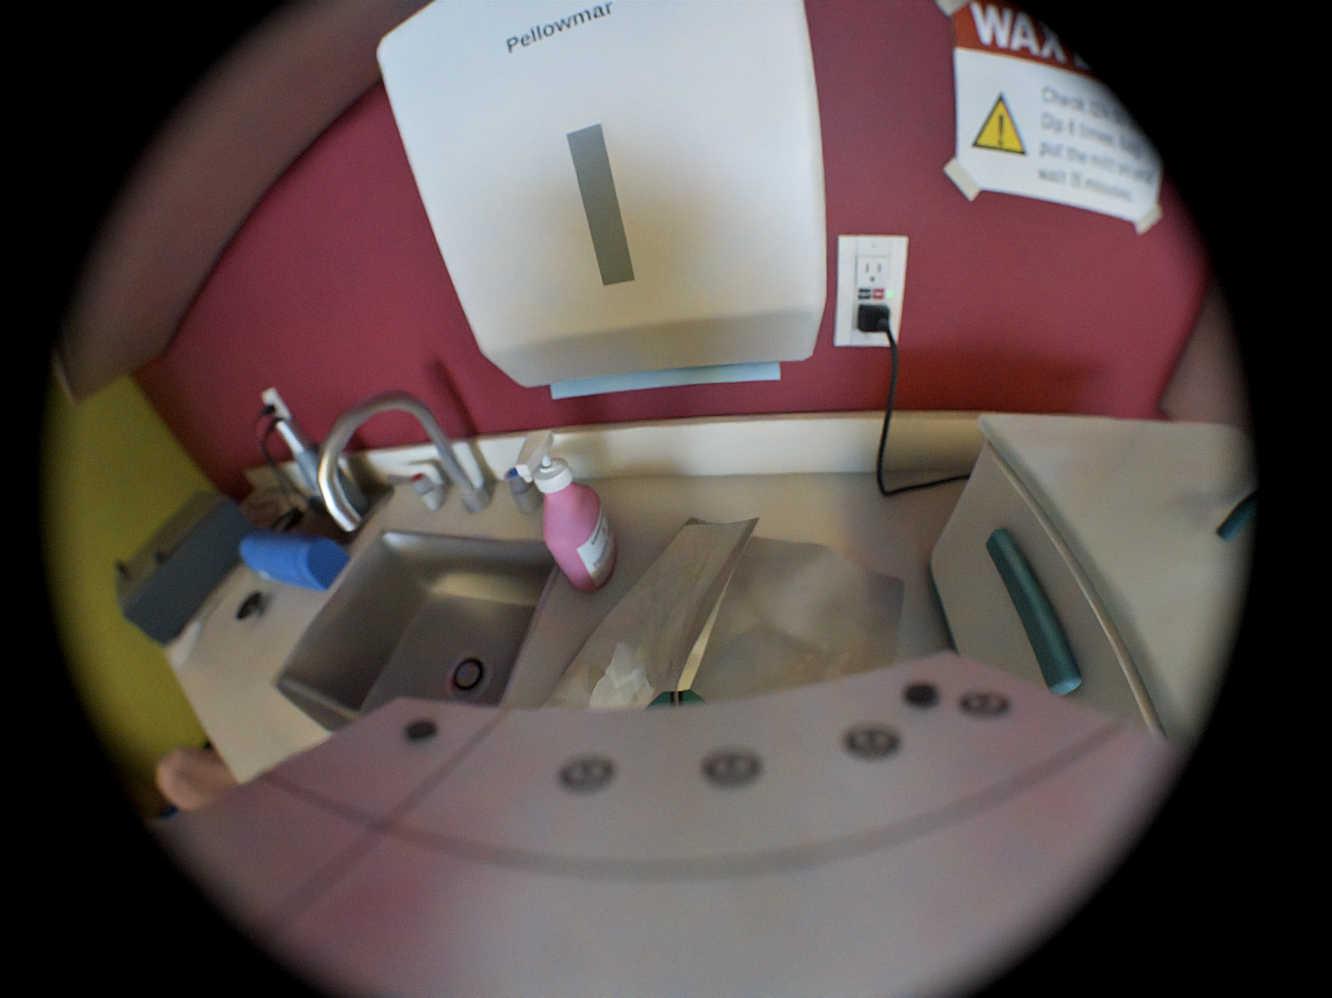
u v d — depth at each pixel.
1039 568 0.126
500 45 0.124
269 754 0.229
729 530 0.178
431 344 0.431
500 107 0.153
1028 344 0.270
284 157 0.234
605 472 0.498
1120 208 0.138
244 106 0.123
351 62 0.153
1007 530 0.155
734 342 0.262
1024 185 0.174
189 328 0.472
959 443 0.351
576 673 0.251
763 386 0.392
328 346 0.458
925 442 0.363
